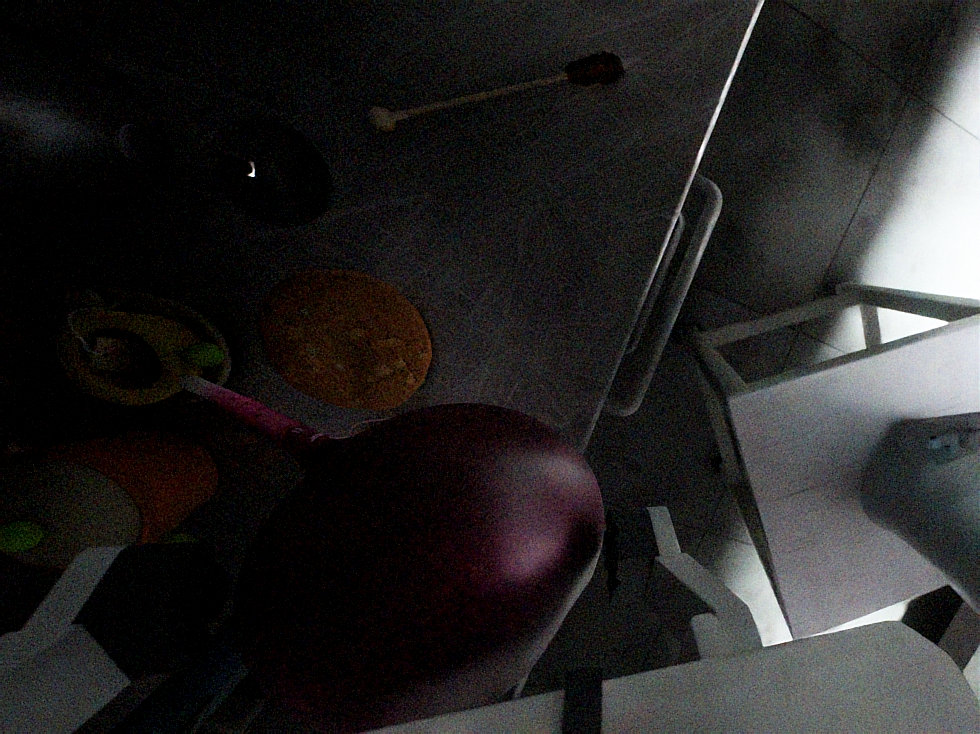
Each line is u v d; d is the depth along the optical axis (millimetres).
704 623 105
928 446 637
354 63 294
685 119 341
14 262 287
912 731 91
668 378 1251
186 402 317
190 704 287
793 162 1163
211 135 290
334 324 313
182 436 328
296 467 353
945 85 1187
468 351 355
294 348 313
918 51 1151
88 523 266
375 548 93
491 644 102
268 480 351
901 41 1136
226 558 360
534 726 76
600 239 352
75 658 79
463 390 362
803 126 1144
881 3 1104
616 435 1265
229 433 337
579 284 358
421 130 311
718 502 1389
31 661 74
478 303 347
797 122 1139
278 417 121
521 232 340
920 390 651
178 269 305
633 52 323
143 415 323
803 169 1173
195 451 326
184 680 294
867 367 624
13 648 74
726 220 1168
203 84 282
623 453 1284
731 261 1199
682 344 1233
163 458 302
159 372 304
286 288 305
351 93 298
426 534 96
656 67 328
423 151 314
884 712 93
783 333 1283
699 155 350
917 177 1239
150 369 300
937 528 540
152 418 325
